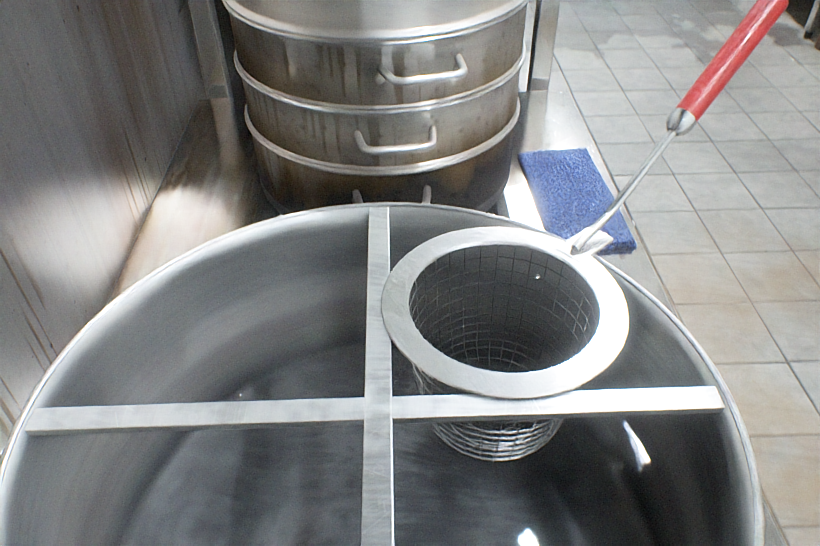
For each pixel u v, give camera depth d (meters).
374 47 0.673
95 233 0.783
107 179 0.820
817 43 2.863
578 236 0.495
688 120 0.489
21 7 0.639
